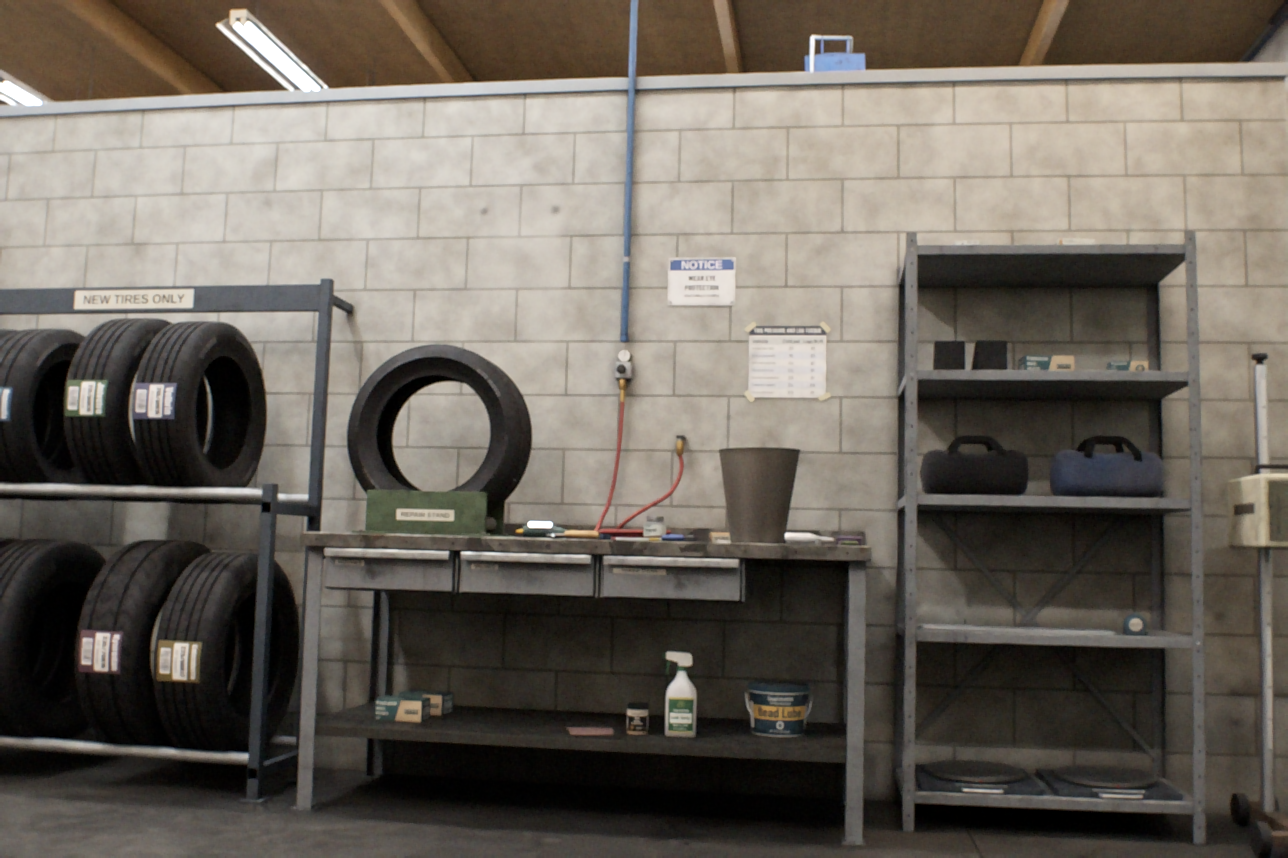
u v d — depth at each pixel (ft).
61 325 15.562
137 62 33.412
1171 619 13.176
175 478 12.933
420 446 14.657
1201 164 13.656
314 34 31.424
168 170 15.574
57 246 15.698
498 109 14.984
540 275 14.669
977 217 13.969
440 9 29.826
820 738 12.243
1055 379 12.184
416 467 14.636
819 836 11.635
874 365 13.960
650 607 14.037
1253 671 12.988
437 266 14.876
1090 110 13.909
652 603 14.038
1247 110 13.643
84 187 15.733
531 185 14.811
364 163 15.171
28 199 15.842
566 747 11.855
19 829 10.794
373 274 14.990
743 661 13.813
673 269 14.425
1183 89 13.777
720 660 13.853
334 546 12.281
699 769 13.753
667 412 14.256
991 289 13.856
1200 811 11.524
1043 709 13.273
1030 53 30.215
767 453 11.976
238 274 15.262
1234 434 13.287
